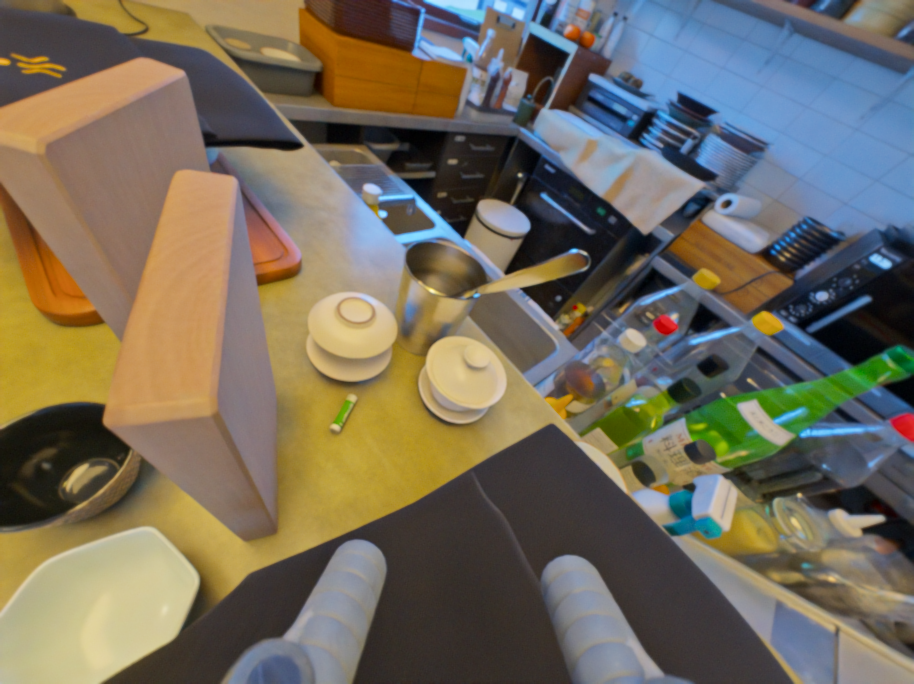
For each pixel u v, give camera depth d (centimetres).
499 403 39.7
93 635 18.9
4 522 17.7
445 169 161.0
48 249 31.8
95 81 16.7
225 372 10.3
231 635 11.4
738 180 145.5
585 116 169.1
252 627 11.7
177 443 9.6
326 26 98.8
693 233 135.2
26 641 16.8
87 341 29.6
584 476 21.7
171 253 11.5
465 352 31.5
